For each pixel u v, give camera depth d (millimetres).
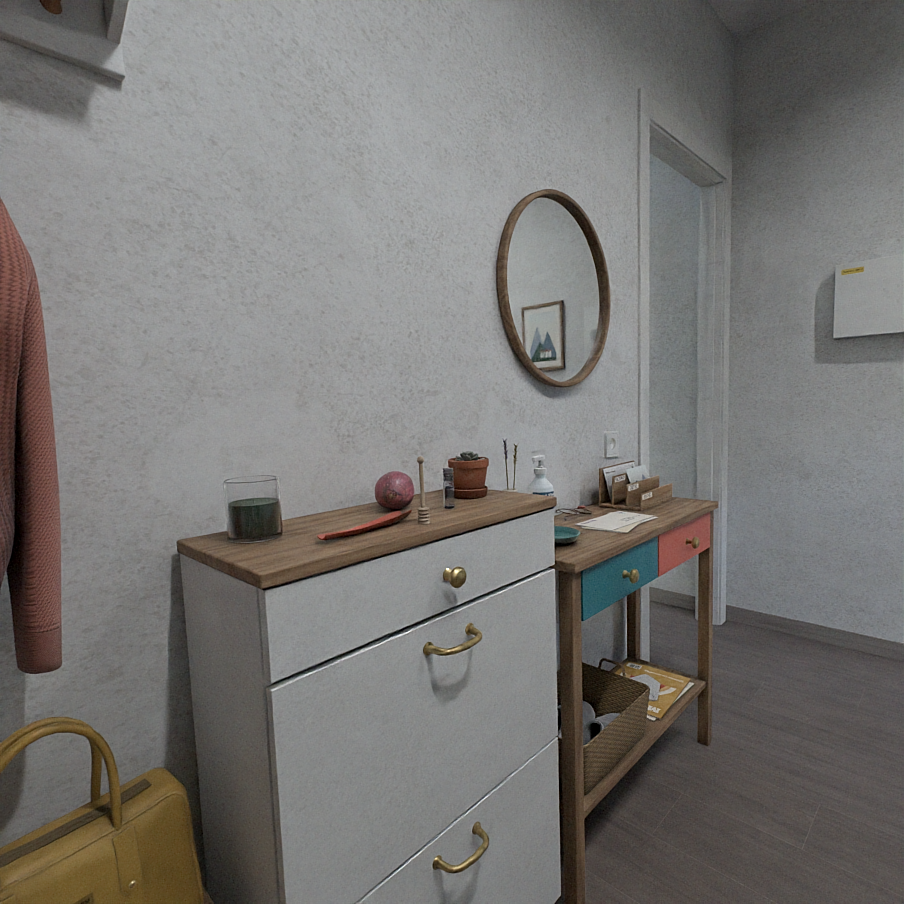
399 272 1150
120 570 797
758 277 2528
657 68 1969
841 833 1410
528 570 1045
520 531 1022
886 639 2322
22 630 628
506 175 1388
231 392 903
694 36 2189
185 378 851
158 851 680
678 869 1318
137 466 807
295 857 703
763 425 2571
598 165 1707
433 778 881
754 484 2621
